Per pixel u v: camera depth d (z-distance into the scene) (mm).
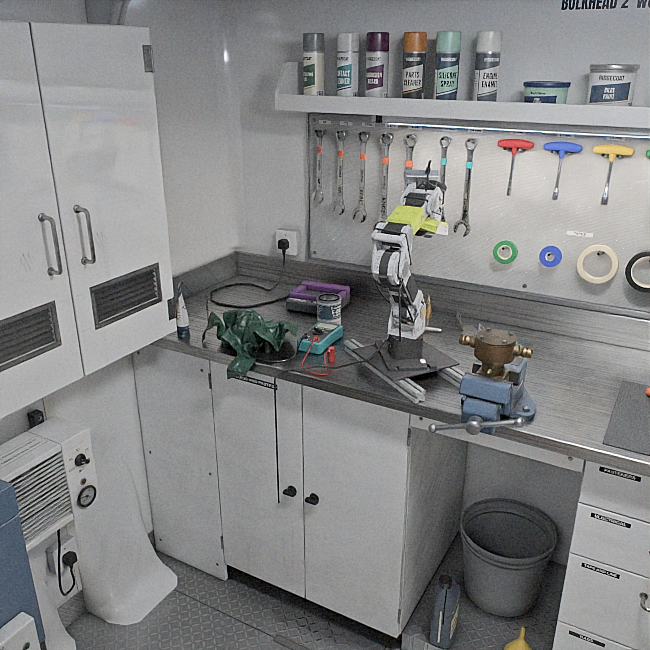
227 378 1844
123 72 1517
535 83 1656
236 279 2466
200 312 2153
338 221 2226
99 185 1517
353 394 1680
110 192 1550
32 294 1414
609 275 1801
